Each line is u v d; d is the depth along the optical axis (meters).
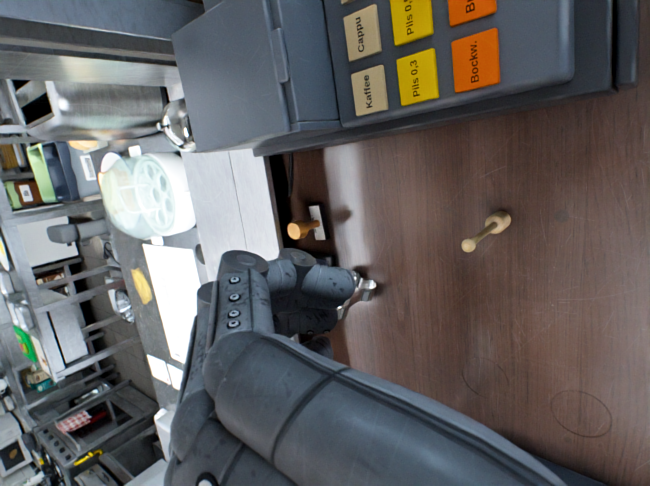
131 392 3.951
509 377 0.472
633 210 0.352
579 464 0.448
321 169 0.566
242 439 0.081
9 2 0.323
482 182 0.429
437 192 0.465
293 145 0.449
